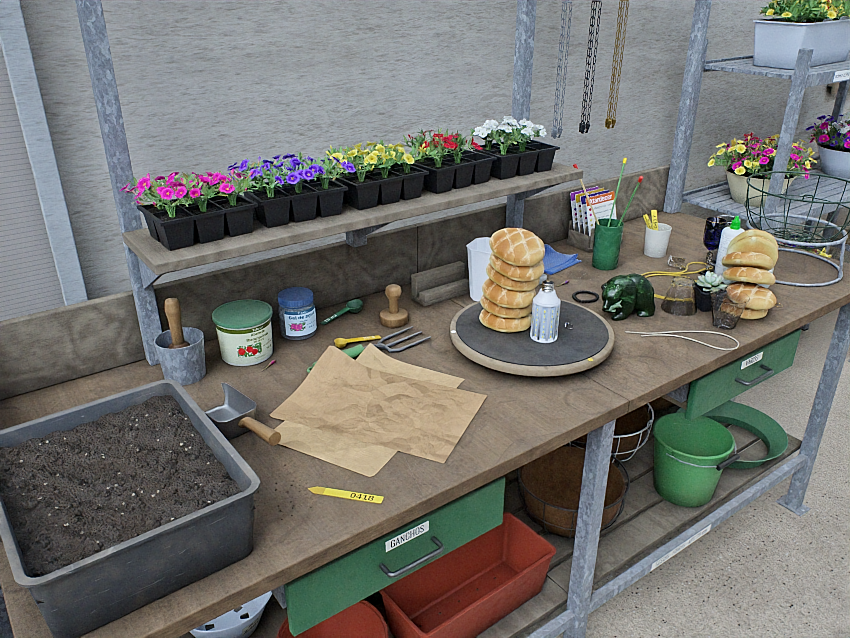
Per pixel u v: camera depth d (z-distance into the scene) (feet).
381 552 4.006
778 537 7.566
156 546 3.117
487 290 5.219
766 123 9.940
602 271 6.728
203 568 3.350
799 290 6.348
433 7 6.196
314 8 5.580
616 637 6.447
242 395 4.523
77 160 4.980
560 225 7.383
